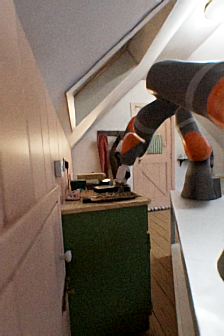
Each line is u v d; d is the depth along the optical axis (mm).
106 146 2438
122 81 1422
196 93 381
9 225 172
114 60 1368
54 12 326
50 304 314
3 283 139
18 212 216
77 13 378
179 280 930
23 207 236
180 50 1953
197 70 386
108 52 688
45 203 330
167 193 2908
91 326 708
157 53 1839
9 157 200
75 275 669
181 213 733
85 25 436
